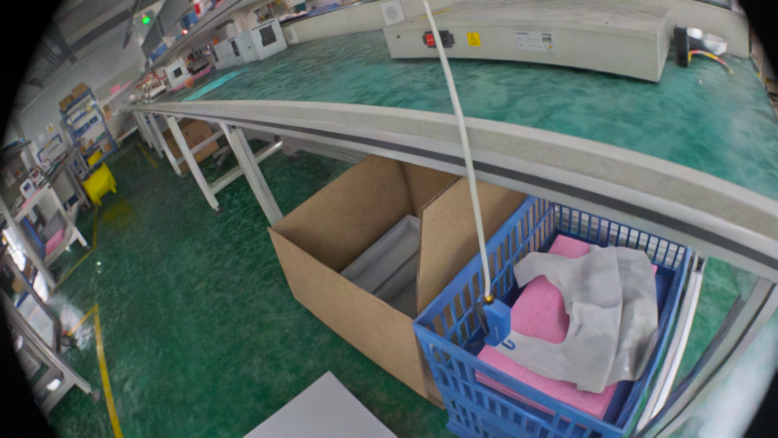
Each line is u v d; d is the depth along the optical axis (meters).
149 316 1.527
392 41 0.628
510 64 0.498
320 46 1.141
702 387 0.302
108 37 6.821
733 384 0.608
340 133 0.533
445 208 0.516
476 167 0.385
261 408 1.028
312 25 1.335
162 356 1.291
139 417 1.035
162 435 0.965
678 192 0.229
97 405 1.092
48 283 2.130
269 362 1.176
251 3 1.825
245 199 2.193
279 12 6.509
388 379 1.034
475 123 0.363
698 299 0.879
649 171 0.242
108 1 4.459
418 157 0.445
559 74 0.430
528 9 0.503
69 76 6.277
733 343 0.233
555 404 0.383
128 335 1.446
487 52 0.512
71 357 1.389
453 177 1.232
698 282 0.760
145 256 2.025
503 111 0.371
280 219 1.162
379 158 1.308
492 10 0.541
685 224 0.235
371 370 1.073
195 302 1.528
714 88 0.323
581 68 0.436
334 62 0.812
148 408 1.071
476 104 0.401
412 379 0.827
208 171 2.834
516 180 0.356
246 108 0.748
